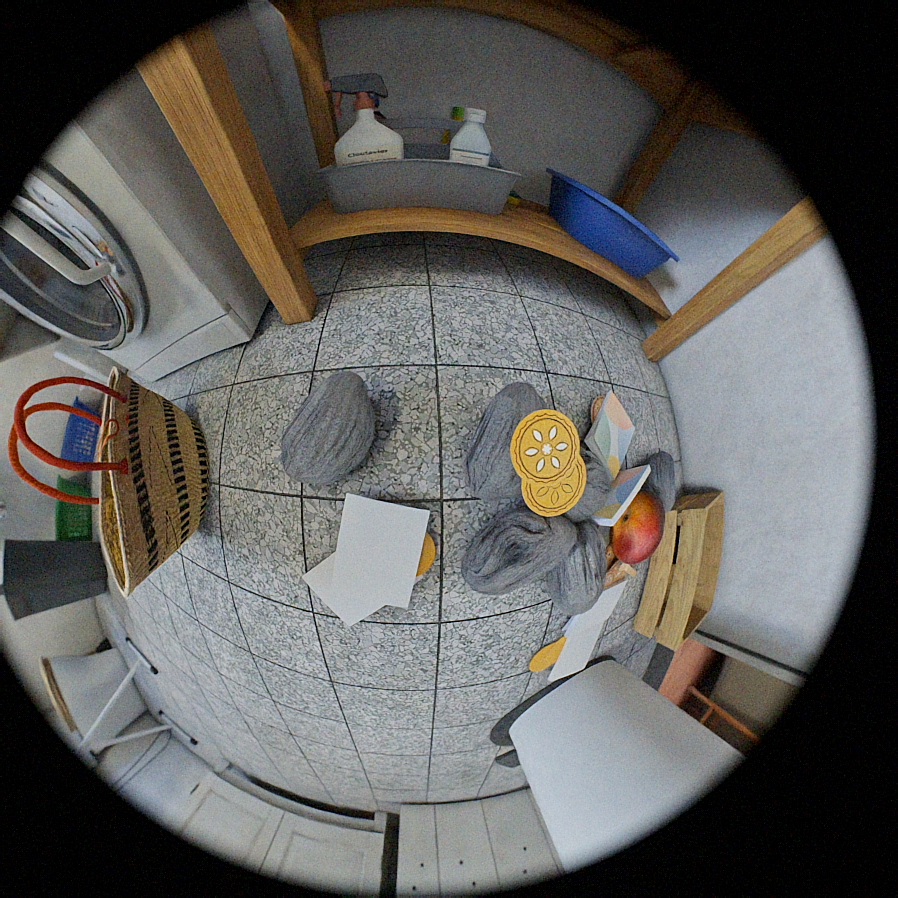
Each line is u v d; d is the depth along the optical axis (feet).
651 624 0.487
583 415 1.121
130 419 0.516
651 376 1.225
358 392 0.835
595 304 1.395
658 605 0.522
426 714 0.620
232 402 1.161
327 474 0.830
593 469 0.679
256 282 1.080
